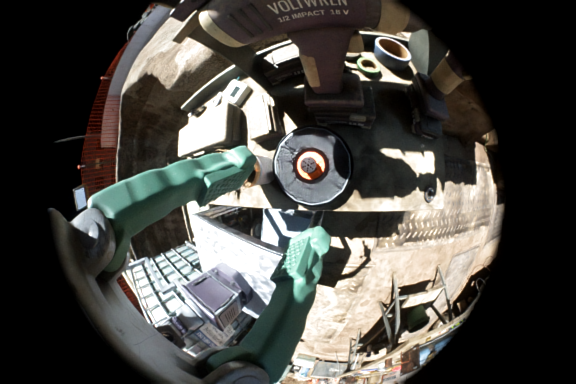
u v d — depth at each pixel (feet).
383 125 0.604
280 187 0.883
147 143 4.352
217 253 1.641
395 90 0.476
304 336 4.866
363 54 0.485
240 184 0.290
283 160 0.844
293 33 0.168
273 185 1.036
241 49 0.540
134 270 2.375
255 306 1.541
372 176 0.706
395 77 0.432
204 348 1.501
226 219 3.982
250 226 3.945
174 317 0.634
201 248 1.858
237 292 1.276
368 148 0.688
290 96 0.851
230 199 1.274
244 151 0.248
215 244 1.616
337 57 0.232
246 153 0.248
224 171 0.213
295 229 3.202
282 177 0.866
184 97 2.423
